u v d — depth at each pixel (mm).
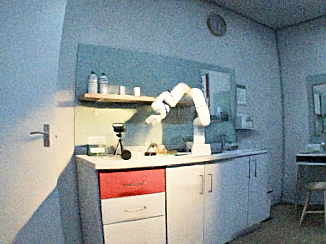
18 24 1430
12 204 1339
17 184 1378
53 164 1529
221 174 1875
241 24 2985
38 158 1477
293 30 3169
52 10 1567
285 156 3276
